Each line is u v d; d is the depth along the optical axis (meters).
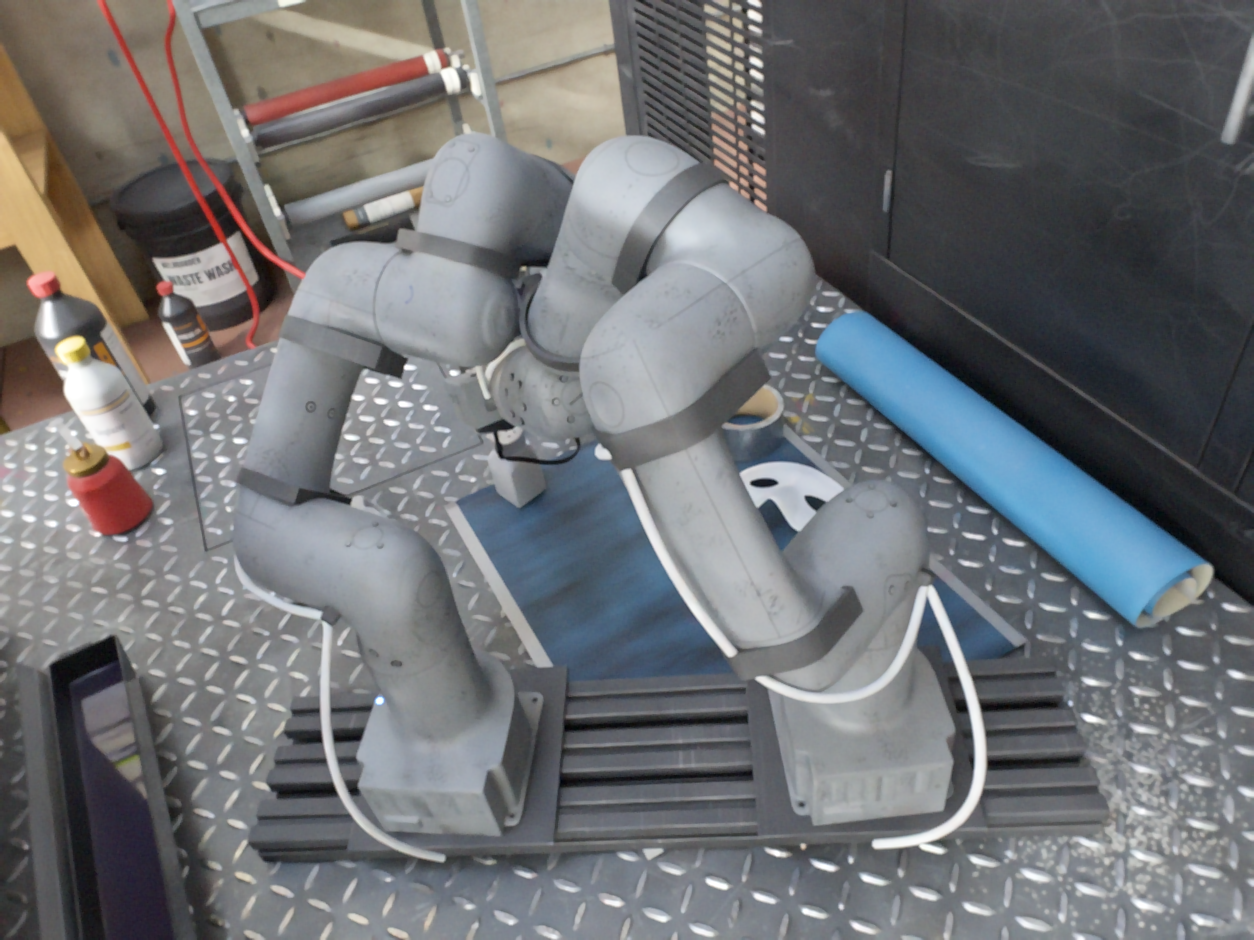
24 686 0.955
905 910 0.756
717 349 0.516
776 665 0.563
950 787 0.767
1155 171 0.856
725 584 0.546
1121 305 0.950
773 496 1.025
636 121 1.992
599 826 0.795
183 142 2.568
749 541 0.529
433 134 2.834
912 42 1.084
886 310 1.341
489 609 1.043
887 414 1.150
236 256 2.491
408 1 2.594
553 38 2.815
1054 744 0.794
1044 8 0.900
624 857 0.818
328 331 0.704
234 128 2.115
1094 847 0.771
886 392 1.144
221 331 2.578
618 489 1.147
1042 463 0.994
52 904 0.784
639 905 0.787
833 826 0.762
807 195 1.477
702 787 0.808
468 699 0.764
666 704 0.873
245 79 2.541
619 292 0.617
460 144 0.662
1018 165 1.006
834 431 1.178
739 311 0.527
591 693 0.893
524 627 1.011
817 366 1.276
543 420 0.752
